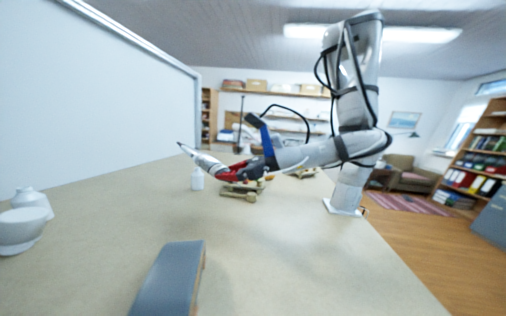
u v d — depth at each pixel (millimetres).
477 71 2322
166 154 1205
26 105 515
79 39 609
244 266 347
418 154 3266
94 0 1532
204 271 328
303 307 278
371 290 319
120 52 759
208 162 377
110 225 436
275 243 424
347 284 327
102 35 678
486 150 2081
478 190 2046
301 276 336
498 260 1427
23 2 474
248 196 622
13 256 324
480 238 1736
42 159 573
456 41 1671
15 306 245
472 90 2579
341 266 369
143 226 444
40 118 550
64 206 502
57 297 261
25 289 268
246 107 3362
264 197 687
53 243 363
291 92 2940
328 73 381
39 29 512
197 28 1852
